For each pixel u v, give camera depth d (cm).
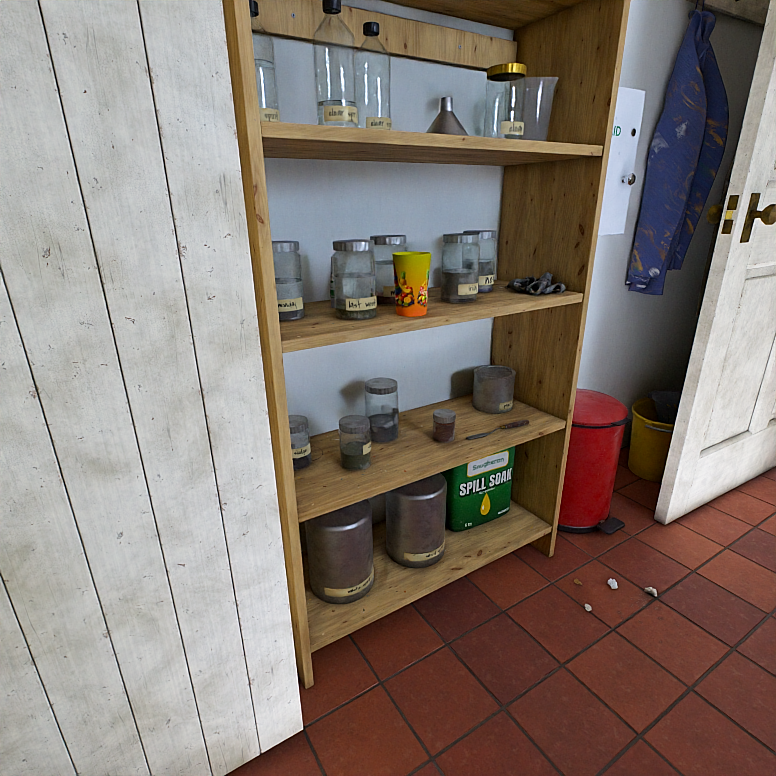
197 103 57.3
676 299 208.4
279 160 105.2
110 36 51.4
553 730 103.7
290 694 95.5
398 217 124.9
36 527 62.0
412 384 144.4
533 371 143.5
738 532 164.4
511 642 124.6
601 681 114.1
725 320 144.5
